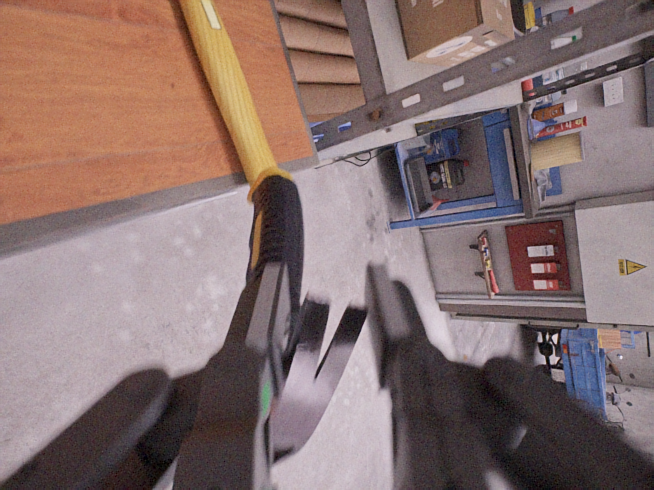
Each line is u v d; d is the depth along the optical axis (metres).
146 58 0.291
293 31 0.675
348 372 1.831
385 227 2.240
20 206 0.223
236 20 0.367
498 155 1.734
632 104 1.730
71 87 0.249
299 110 0.434
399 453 0.063
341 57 0.813
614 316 1.917
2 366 0.815
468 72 0.351
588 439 0.059
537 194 1.865
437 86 0.373
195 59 0.326
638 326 2.188
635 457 0.056
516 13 1.029
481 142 2.198
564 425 0.061
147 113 0.288
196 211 1.220
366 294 0.115
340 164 1.905
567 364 4.471
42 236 0.231
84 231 0.290
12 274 0.839
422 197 2.267
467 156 2.278
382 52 0.410
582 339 4.236
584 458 0.056
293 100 0.427
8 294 0.831
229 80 0.316
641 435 7.438
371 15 0.396
